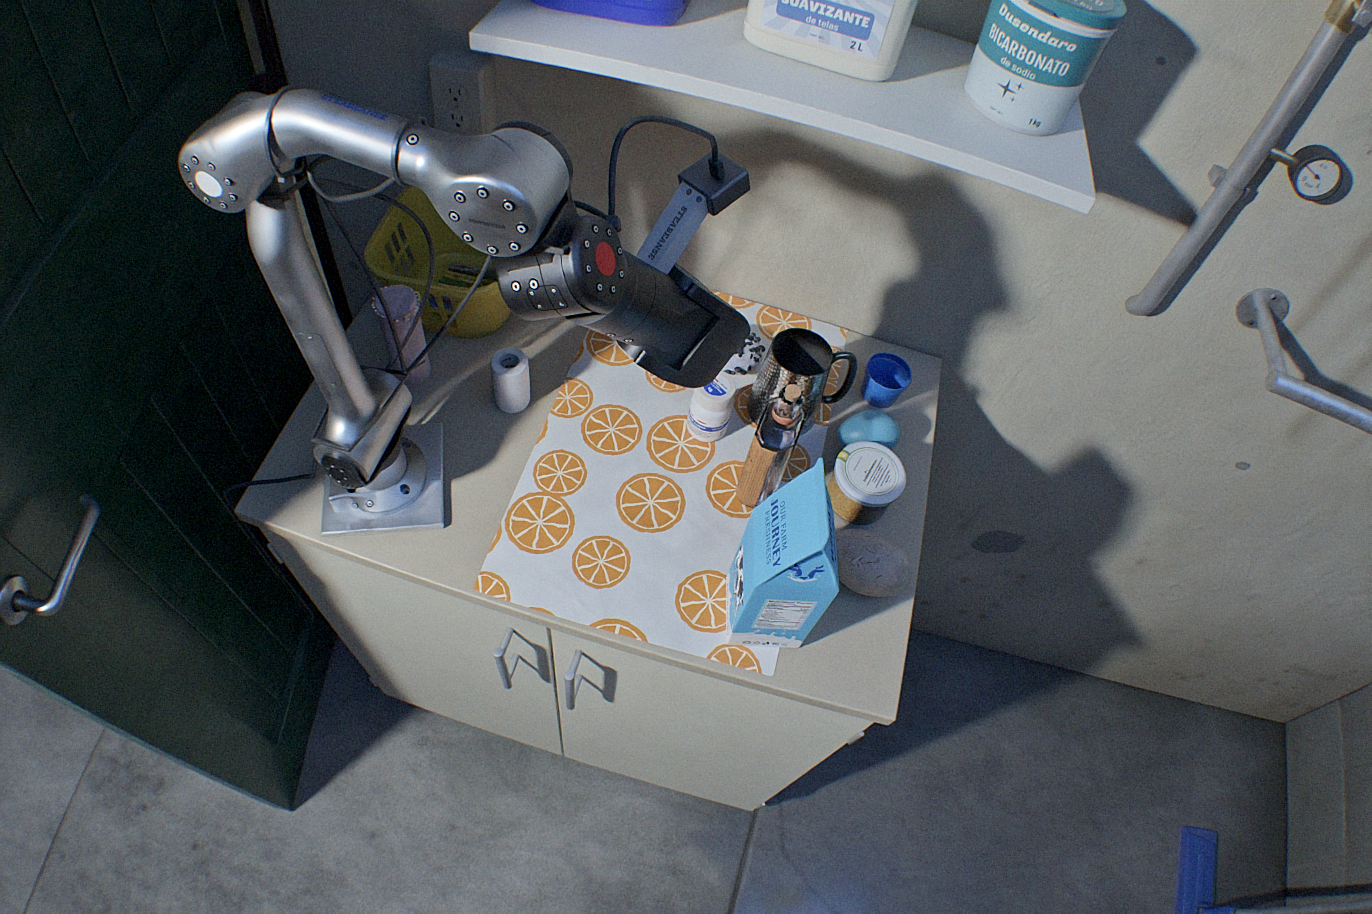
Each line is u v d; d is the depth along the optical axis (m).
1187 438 1.099
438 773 1.553
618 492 0.943
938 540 1.513
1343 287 0.803
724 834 1.553
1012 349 1.070
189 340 0.977
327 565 0.964
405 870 1.440
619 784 1.587
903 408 1.059
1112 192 0.827
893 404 1.061
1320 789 1.560
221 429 1.108
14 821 1.333
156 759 1.472
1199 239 0.796
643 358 0.659
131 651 0.888
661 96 0.900
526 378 0.951
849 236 0.996
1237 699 1.741
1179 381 1.018
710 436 0.980
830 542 0.692
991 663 1.812
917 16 0.736
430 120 1.009
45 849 1.319
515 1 0.682
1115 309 0.958
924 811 1.611
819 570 0.698
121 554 0.873
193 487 1.045
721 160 0.635
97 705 0.814
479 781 1.556
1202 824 1.625
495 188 0.462
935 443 1.283
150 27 0.746
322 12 0.894
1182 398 1.041
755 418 1.009
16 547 0.662
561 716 1.253
